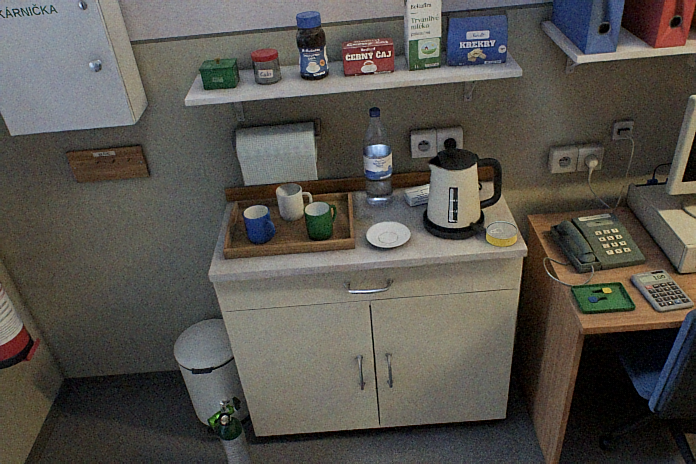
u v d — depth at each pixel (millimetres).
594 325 1554
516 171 1963
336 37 1697
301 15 1554
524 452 2092
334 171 1948
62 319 2295
